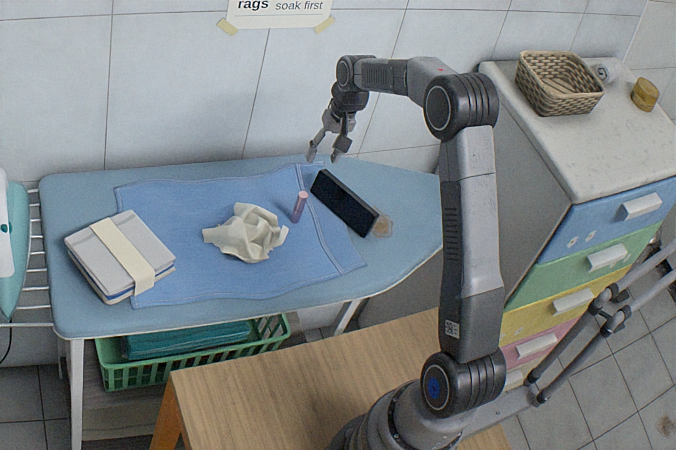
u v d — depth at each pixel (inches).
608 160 44.99
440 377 28.64
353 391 42.96
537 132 47.57
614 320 26.78
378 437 32.84
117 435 63.25
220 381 43.99
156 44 49.80
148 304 45.89
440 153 30.62
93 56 49.70
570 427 65.10
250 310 45.99
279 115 56.13
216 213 52.66
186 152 57.27
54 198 53.40
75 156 55.75
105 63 50.25
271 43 51.19
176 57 50.81
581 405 67.44
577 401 68.10
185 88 52.83
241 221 48.47
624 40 57.43
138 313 45.43
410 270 48.93
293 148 58.95
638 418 63.14
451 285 29.19
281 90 54.38
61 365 71.13
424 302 65.38
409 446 30.99
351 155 60.83
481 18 52.51
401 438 31.51
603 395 67.86
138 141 55.68
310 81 54.22
